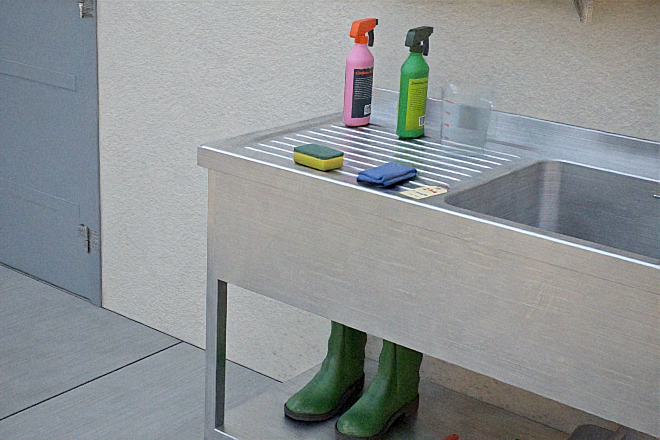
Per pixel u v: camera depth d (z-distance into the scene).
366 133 2.510
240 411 2.601
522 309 1.892
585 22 2.347
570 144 2.417
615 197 2.283
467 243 1.934
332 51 2.801
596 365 1.824
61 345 3.356
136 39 3.261
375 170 2.122
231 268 2.334
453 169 2.245
